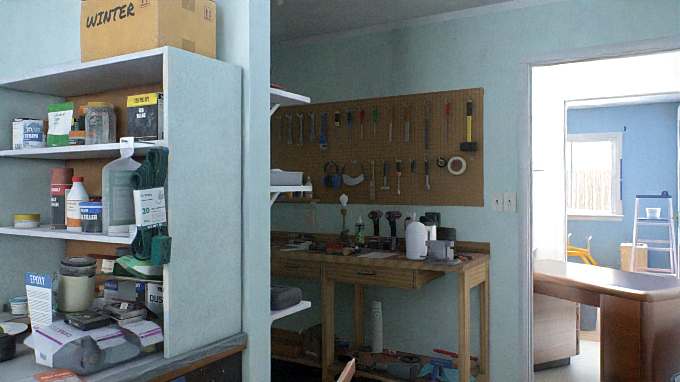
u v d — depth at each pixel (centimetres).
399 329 352.8
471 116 325.5
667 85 405.2
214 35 156.7
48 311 124.4
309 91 389.9
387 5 322.8
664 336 279.1
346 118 371.2
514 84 314.4
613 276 324.9
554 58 301.9
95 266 130.9
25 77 166.6
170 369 130.3
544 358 363.6
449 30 335.0
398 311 353.2
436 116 337.1
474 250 325.2
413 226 294.1
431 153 338.9
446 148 333.7
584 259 679.8
